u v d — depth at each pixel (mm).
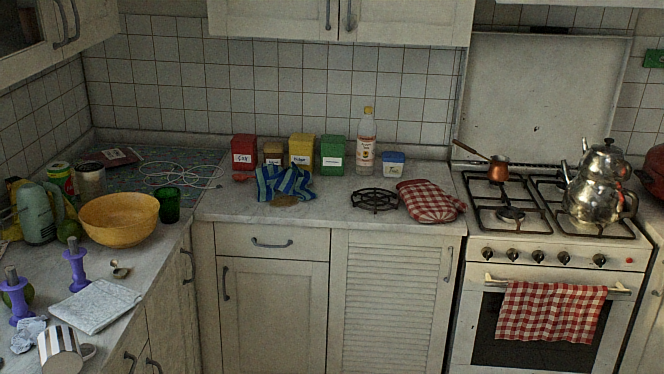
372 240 1970
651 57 2187
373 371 2235
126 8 2239
